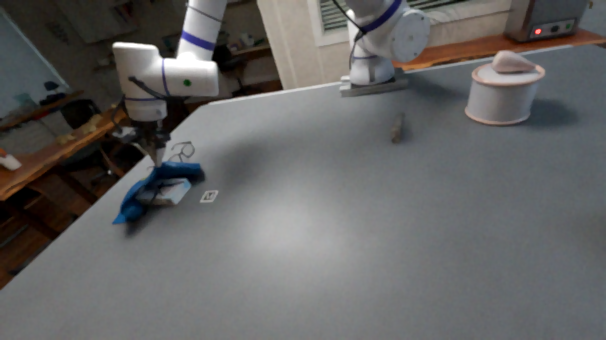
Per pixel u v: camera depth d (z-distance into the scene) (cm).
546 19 138.8
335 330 39.4
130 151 218.5
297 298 44.8
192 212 70.5
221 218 65.9
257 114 116.0
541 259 40.7
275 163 80.5
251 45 366.7
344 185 65.1
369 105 97.5
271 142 92.0
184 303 49.0
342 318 40.6
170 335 44.7
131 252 63.5
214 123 119.4
